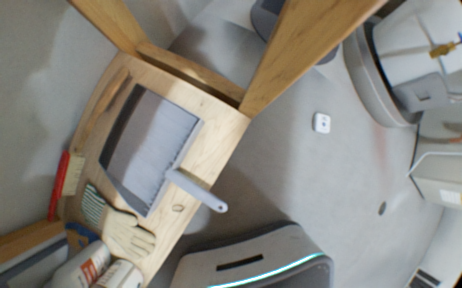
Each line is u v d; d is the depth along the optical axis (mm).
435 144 329
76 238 241
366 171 481
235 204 478
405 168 479
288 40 70
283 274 214
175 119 284
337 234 469
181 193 282
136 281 230
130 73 293
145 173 280
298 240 298
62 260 316
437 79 148
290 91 495
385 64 331
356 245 463
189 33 506
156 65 368
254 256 300
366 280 445
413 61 212
